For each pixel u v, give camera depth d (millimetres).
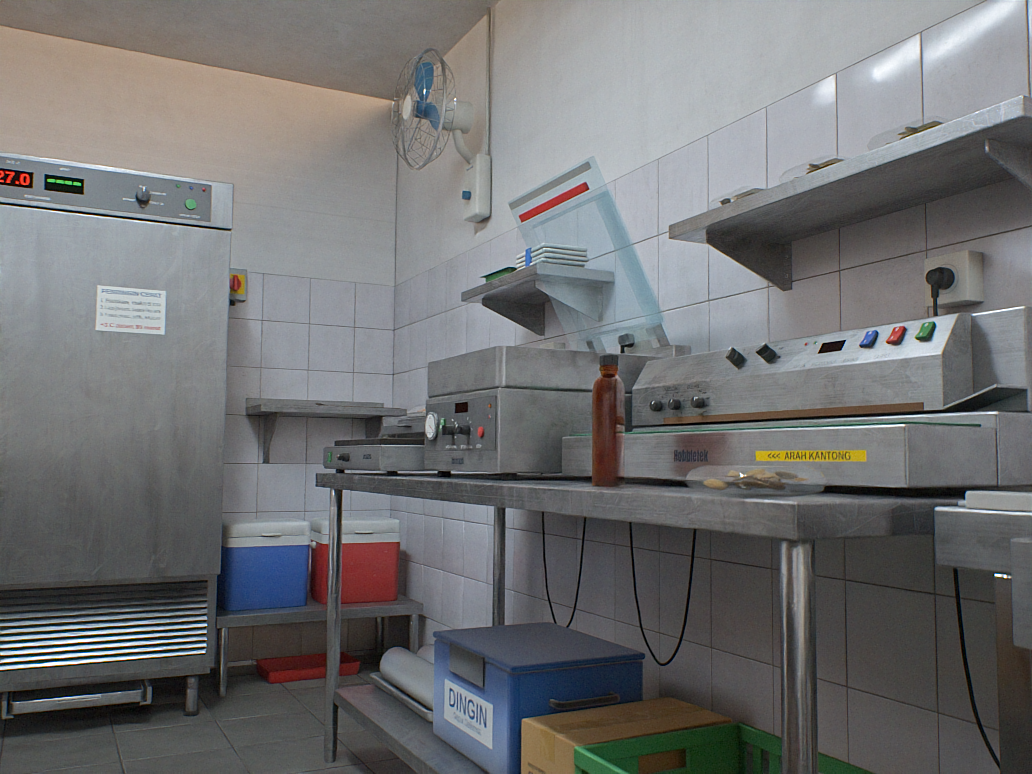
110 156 3652
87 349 2837
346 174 4089
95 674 2864
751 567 1999
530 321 2880
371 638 4005
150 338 2921
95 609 2869
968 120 1292
